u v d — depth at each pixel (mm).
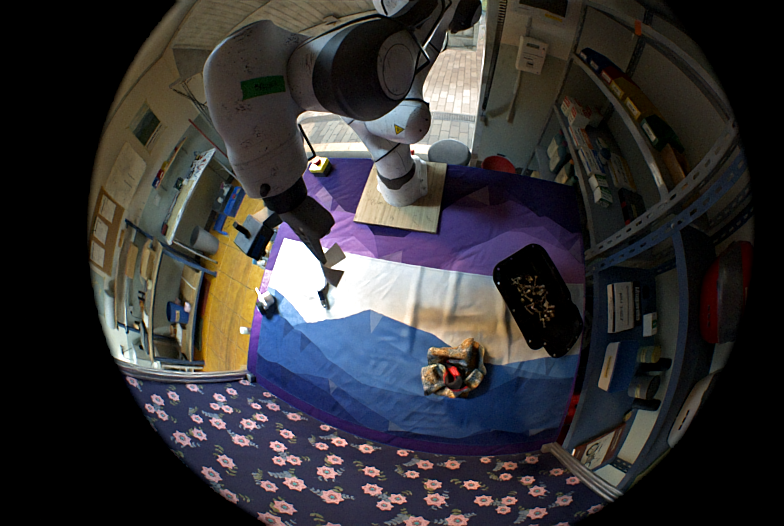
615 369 339
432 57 377
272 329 575
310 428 370
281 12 705
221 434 123
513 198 715
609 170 723
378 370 517
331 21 1023
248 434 195
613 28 355
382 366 522
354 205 754
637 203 634
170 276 1183
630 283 471
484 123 1397
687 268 167
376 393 485
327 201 774
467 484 219
